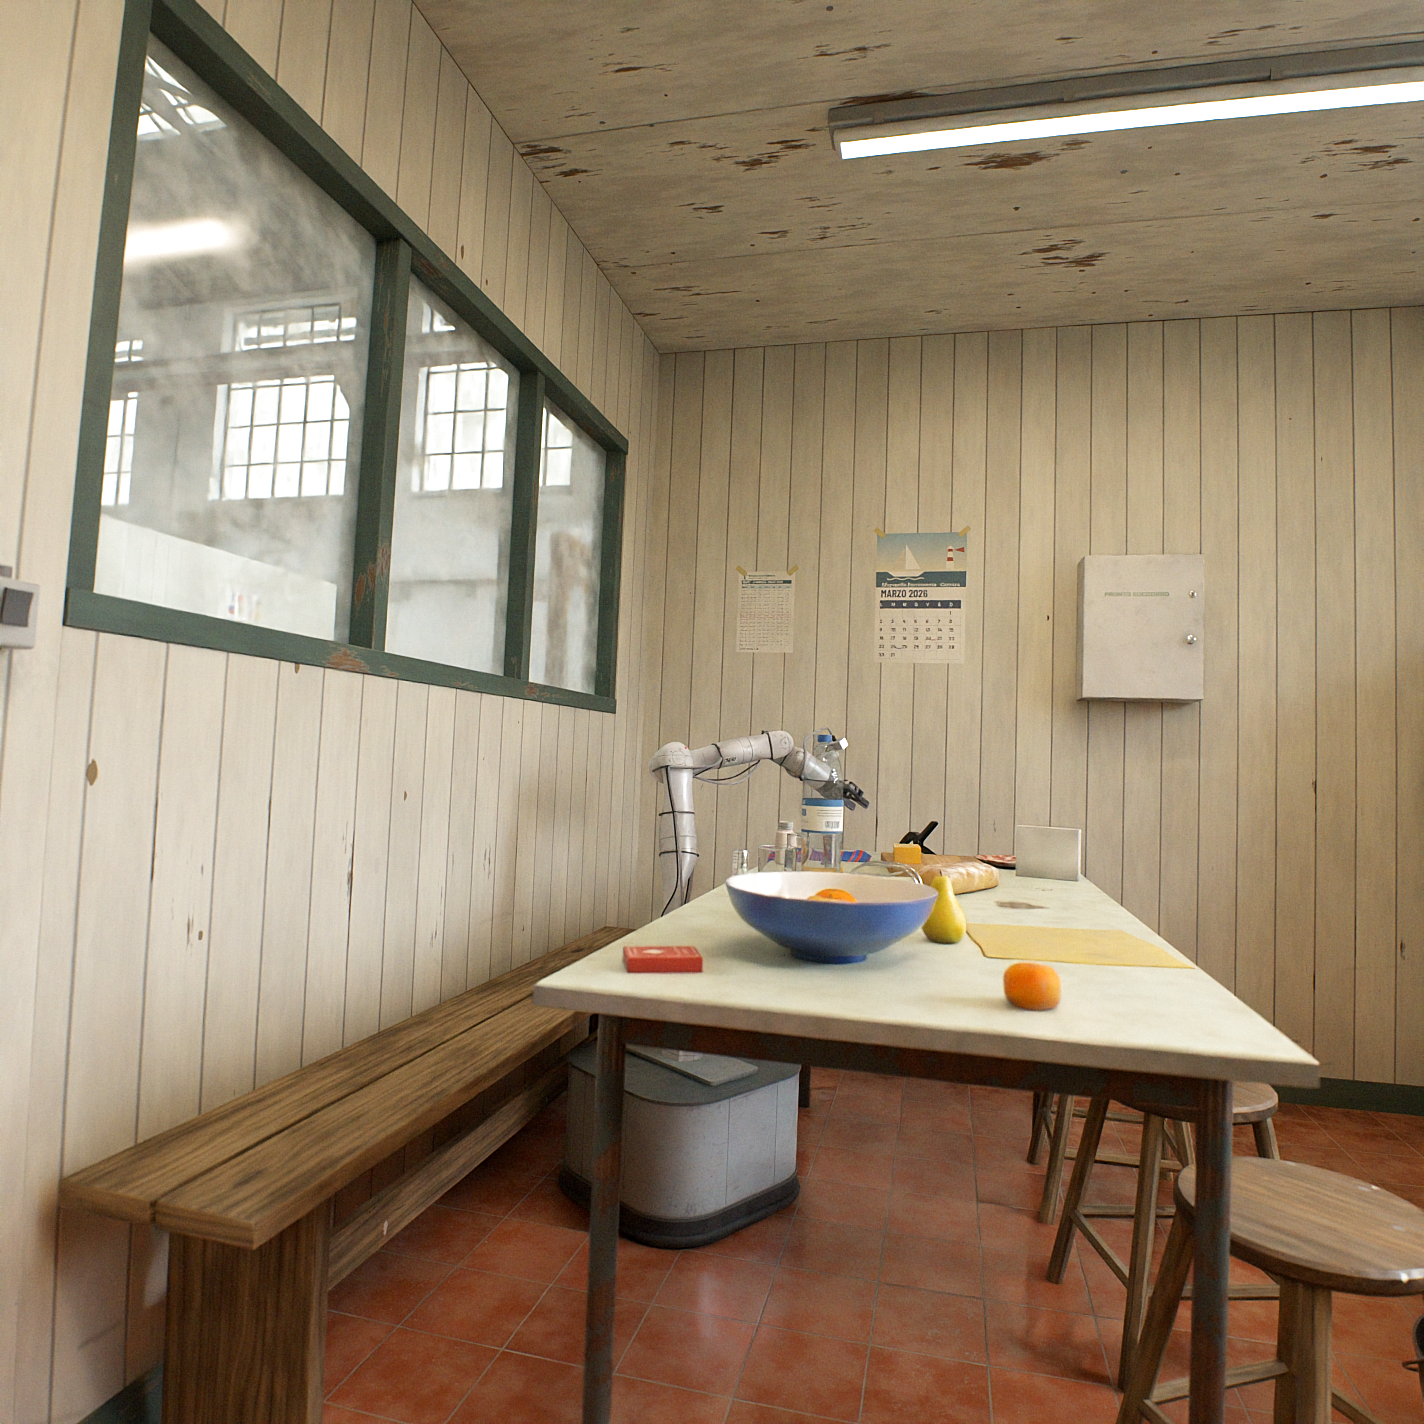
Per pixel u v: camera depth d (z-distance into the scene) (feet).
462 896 6.970
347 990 5.625
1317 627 9.357
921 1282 5.732
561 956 8.147
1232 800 9.444
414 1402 4.473
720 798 10.755
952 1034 3.005
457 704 6.837
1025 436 10.193
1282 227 8.106
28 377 3.552
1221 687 9.541
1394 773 9.099
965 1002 3.312
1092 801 9.773
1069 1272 5.893
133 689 4.077
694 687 10.921
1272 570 9.496
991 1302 5.532
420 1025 5.948
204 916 4.506
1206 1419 2.904
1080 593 9.691
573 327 8.737
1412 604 9.158
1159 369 9.897
